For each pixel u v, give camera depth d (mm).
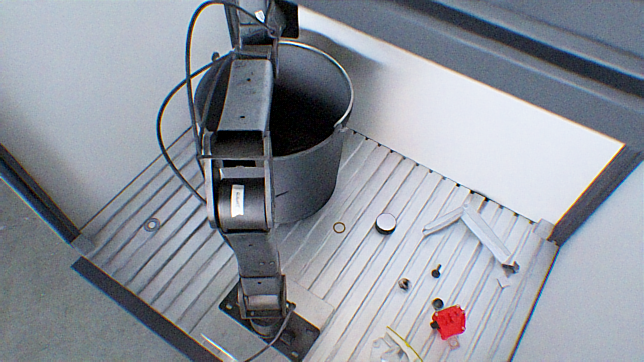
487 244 1014
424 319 928
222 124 598
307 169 876
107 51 877
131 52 926
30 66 766
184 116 1158
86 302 1838
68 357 1726
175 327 921
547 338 733
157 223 1041
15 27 718
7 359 1722
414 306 942
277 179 877
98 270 986
